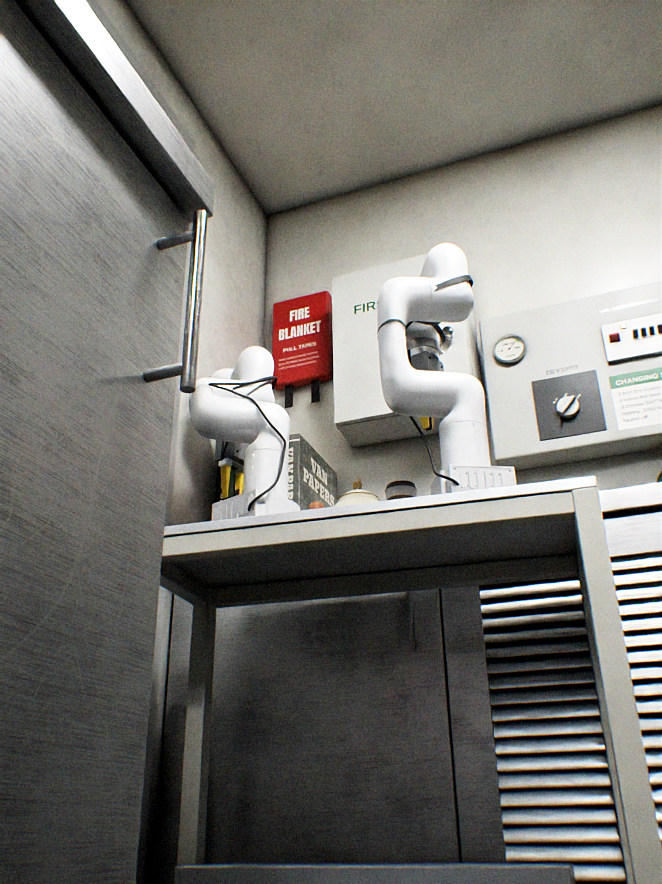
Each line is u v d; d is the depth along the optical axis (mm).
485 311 2216
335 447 2210
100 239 599
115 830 497
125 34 1965
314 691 1507
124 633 541
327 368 2281
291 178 2536
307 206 2635
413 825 1348
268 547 1234
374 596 1542
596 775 1288
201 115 2314
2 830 413
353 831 1379
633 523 1422
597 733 1318
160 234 689
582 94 2260
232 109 2296
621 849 1190
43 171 546
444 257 1510
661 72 2198
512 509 1138
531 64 2172
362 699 1468
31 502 477
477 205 2379
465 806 1331
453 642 1451
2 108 517
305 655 1543
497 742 1364
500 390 2002
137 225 654
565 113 2319
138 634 556
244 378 1685
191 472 1893
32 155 538
